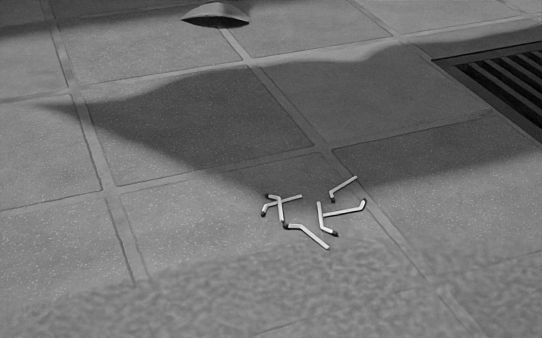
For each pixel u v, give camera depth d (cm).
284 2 96.8
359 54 83.2
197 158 64.3
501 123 70.2
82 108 71.7
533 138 67.9
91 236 55.0
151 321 47.7
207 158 64.3
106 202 58.6
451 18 92.8
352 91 75.5
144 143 66.3
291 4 96.2
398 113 71.6
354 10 94.7
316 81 77.3
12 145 65.8
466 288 50.7
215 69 79.4
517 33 88.9
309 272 51.9
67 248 53.8
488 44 86.0
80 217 56.9
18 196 59.2
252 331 47.0
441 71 79.7
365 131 68.6
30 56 81.7
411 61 81.8
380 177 62.2
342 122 70.0
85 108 71.7
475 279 51.5
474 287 50.8
